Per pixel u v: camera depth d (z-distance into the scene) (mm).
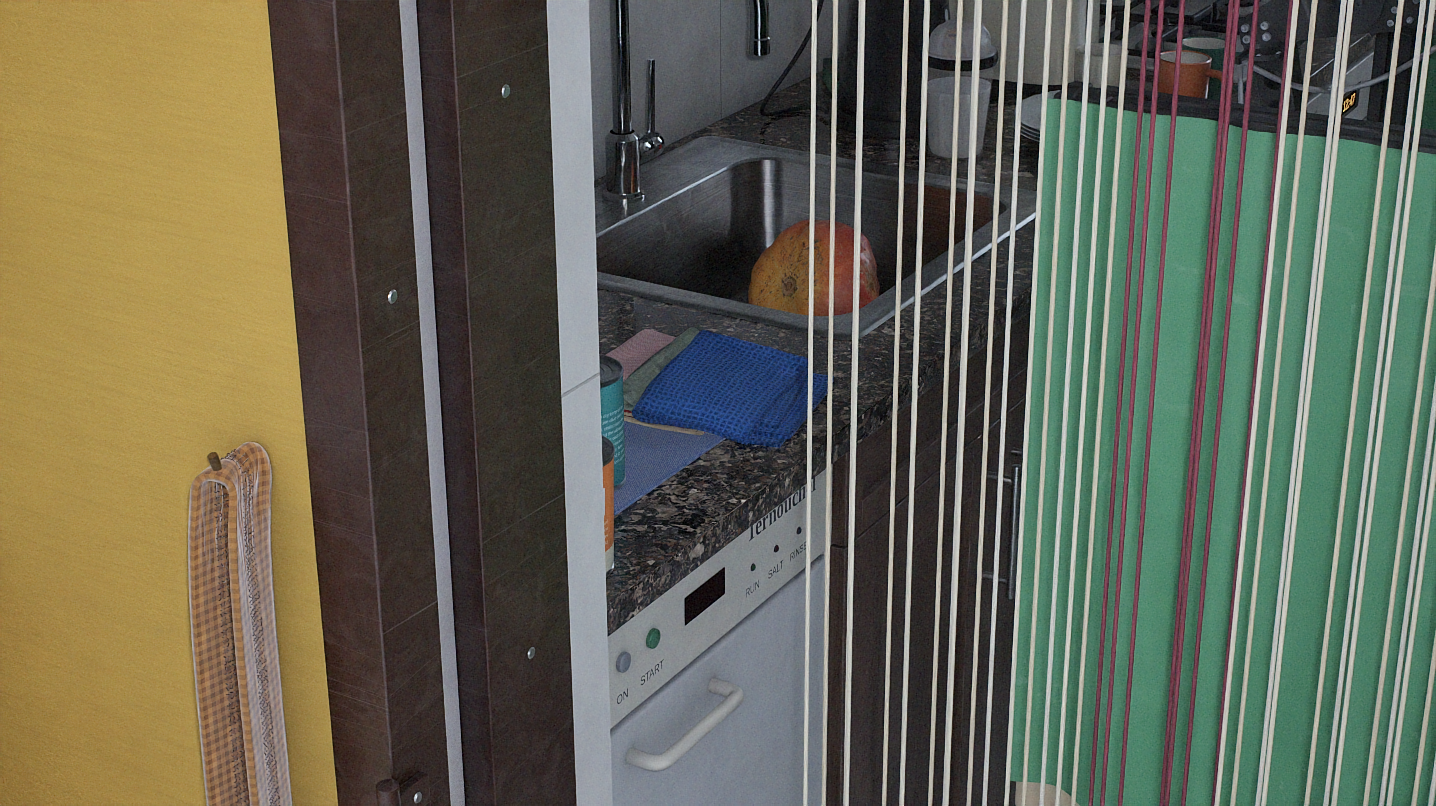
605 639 1586
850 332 2336
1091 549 1389
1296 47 2033
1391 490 1574
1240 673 1691
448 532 1381
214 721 1313
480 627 1398
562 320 1453
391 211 1204
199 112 1212
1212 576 1660
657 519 1953
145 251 1272
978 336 2367
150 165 1246
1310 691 1672
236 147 1207
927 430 2423
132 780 1455
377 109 1177
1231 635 1350
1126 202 1598
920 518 2436
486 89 1281
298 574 1301
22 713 1492
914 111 2966
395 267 1217
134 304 1293
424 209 1293
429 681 1327
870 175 2827
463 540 1379
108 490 1364
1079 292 1652
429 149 1283
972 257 2544
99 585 1401
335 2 1131
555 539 1444
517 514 1399
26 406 1376
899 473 2363
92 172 1272
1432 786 1334
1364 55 3482
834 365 2266
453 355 1329
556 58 1387
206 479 1253
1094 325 1651
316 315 1214
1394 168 1495
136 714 1428
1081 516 1718
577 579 1536
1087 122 1598
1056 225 1323
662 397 2129
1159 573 1701
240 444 1288
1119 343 1640
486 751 1435
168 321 1283
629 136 2702
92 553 1393
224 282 1248
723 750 2155
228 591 1295
